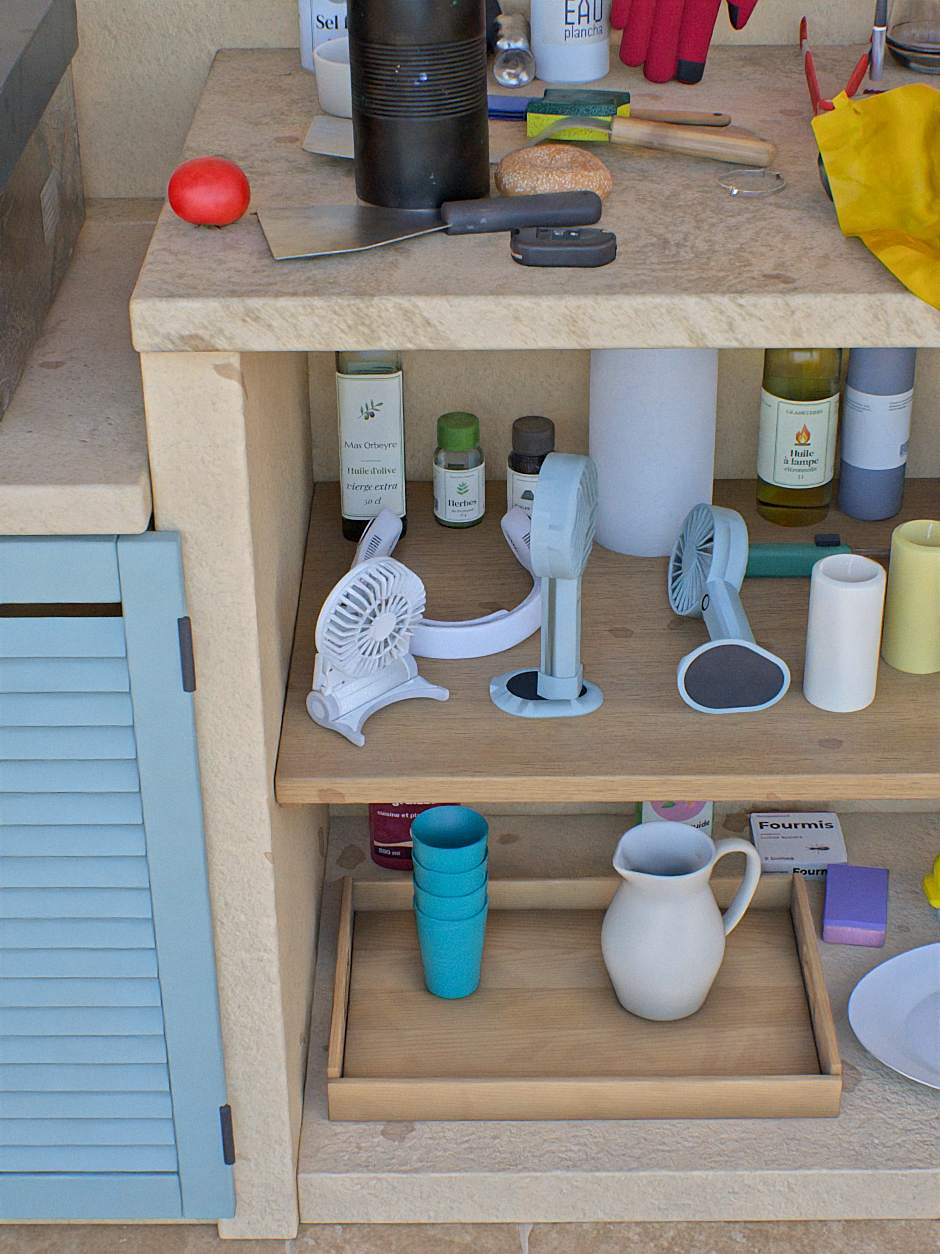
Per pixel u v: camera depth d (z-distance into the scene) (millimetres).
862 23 2053
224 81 1971
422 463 2275
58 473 1634
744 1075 2053
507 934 2286
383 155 1648
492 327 1554
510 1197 2025
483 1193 2022
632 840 2145
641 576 2105
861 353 2115
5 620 1694
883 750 1853
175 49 2065
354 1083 2047
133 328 1556
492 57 2026
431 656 1979
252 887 1828
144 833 1784
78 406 1732
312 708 1887
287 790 1829
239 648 1717
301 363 2135
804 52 1972
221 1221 2013
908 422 2155
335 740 1872
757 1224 2038
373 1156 2031
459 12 1605
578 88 1945
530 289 1555
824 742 1864
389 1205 2030
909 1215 2037
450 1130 2059
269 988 1880
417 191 1653
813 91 1868
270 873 1822
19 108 1700
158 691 1707
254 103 1916
